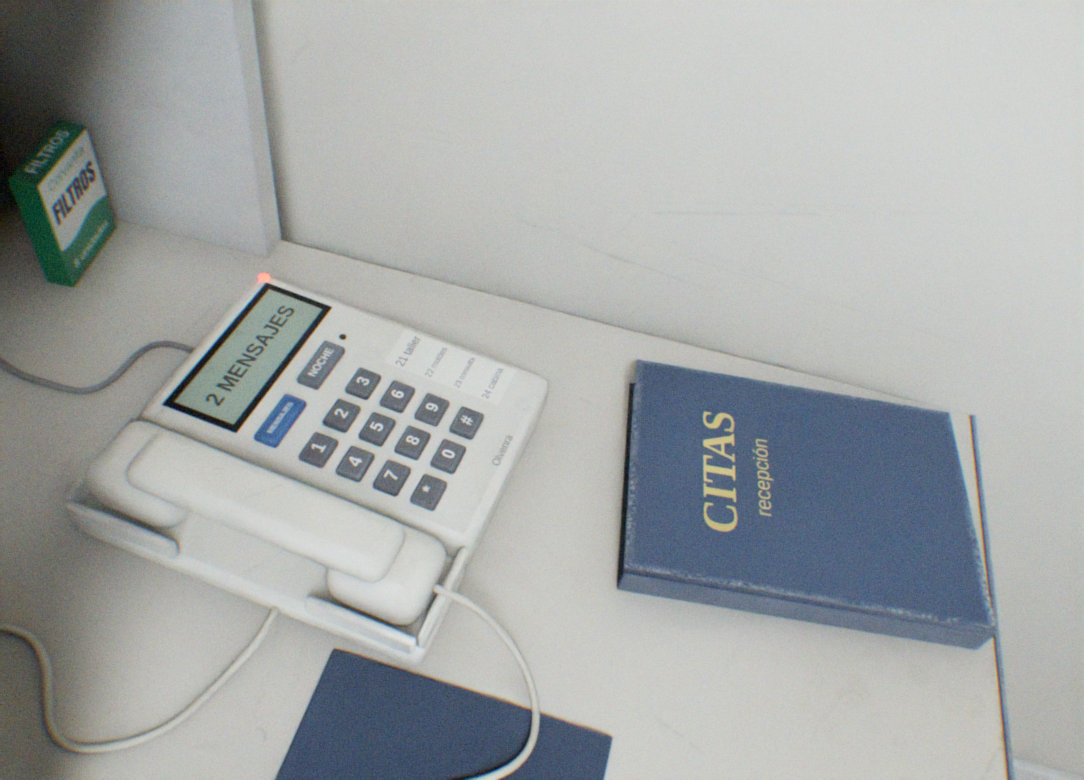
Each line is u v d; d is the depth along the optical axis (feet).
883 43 1.686
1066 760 3.772
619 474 1.877
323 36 1.909
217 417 1.685
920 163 1.855
